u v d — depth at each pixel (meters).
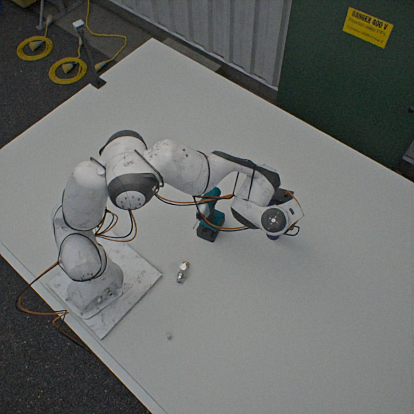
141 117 1.877
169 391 1.262
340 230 1.524
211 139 1.787
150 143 1.792
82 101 1.950
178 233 1.551
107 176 0.931
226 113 1.864
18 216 1.626
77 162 1.756
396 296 1.384
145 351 1.329
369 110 1.964
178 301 1.411
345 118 2.104
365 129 2.062
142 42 3.425
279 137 1.775
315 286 1.416
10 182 1.717
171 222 1.578
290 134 1.781
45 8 3.751
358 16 1.675
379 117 1.951
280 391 1.247
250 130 1.804
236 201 1.154
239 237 1.529
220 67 3.019
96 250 1.119
